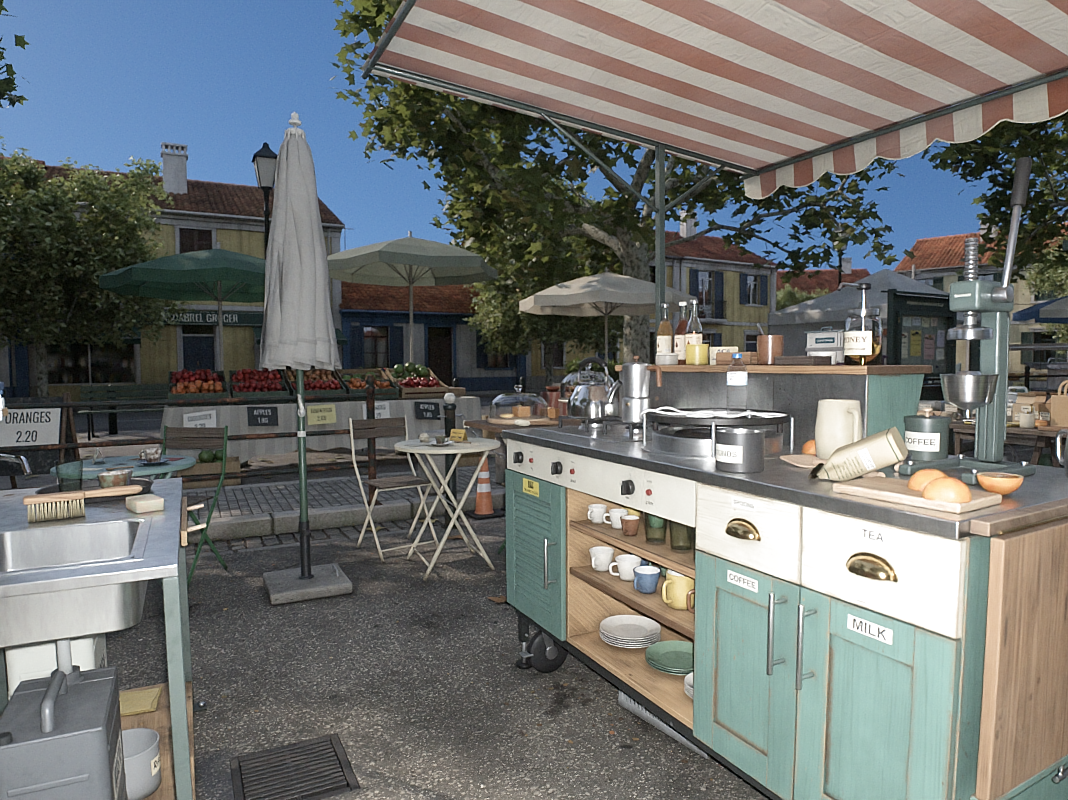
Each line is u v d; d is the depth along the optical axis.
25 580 1.134
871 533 1.175
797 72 2.086
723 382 2.220
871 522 1.175
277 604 3.229
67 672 1.371
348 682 2.438
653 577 1.915
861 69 2.039
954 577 1.044
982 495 1.135
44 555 1.499
